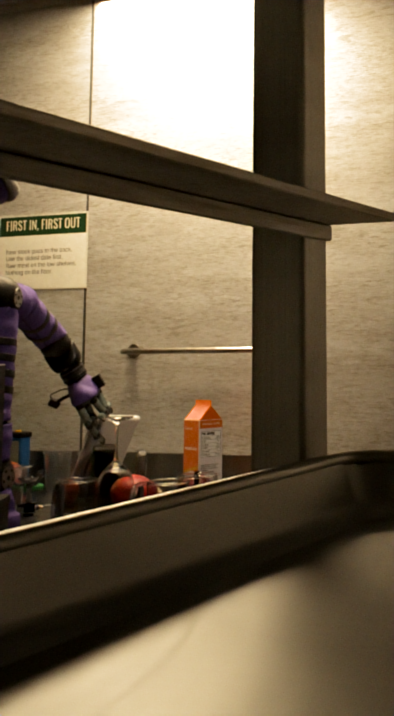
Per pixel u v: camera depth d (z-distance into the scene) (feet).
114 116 10.709
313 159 1.593
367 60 9.874
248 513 1.244
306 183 1.566
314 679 0.766
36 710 0.709
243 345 9.893
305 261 1.546
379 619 0.930
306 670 0.787
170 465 9.855
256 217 1.397
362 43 9.914
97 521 1.007
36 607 0.893
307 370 1.526
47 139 0.921
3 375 7.168
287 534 1.285
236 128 10.231
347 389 9.498
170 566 1.071
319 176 1.608
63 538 0.960
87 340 10.456
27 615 0.880
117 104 10.717
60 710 0.708
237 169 1.158
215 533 1.167
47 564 0.928
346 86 9.908
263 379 1.535
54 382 10.515
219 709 0.705
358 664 0.800
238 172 1.159
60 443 10.397
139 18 10.771
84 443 9.165
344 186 9.777
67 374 8.861
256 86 1.605
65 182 1.044
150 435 10.084
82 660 0.821
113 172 1.099
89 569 0.970
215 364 9.962
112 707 0.713
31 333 8.470
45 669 0.799
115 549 1.014
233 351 9.657
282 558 1.203
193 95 10.439
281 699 0.724
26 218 10.880
